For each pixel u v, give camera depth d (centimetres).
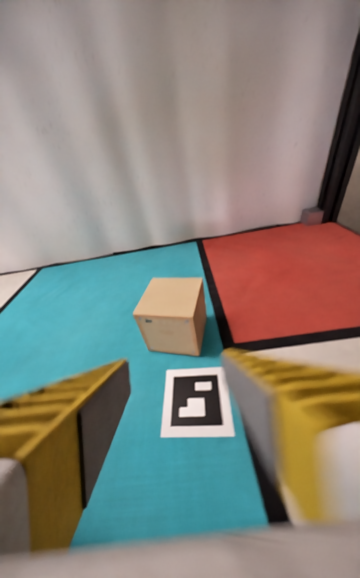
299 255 45.9
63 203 53.8
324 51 39.0
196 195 54.6
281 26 37.6
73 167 49.7
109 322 39.2
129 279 50.2
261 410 5.7
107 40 37.7
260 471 19.3
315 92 42.5
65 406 5.1
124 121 44.9
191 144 47.8
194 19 36.4
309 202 56.4
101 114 43.8
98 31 37.1
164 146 47.6
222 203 55.3
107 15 35.8
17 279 60.8
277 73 41.3
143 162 49.3
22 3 34.9
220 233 60.6
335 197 52.4
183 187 53.5
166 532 17.3
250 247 52.4
